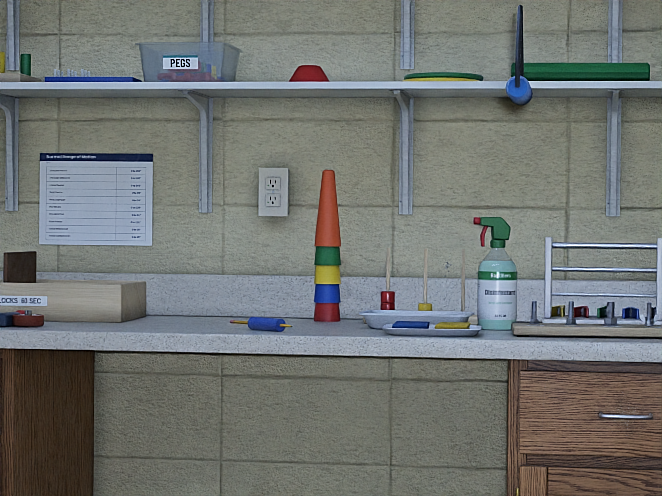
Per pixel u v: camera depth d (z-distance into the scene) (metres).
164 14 4.117
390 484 4.051
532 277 3.997
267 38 4.081
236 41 4.092
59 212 4.158
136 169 4.129
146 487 4.137
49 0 4.158
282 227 4.081
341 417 4.066
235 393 4.103
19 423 3.605
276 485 4.091
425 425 4.037
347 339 3.416
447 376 4.028
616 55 3.951
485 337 3.436
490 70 4.005
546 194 3.990
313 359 4.074
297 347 3.431
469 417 4.022
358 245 4.055
